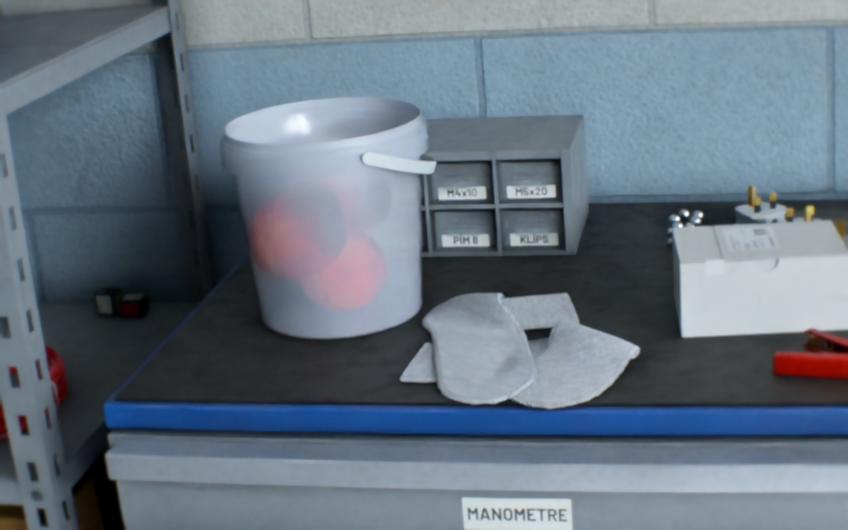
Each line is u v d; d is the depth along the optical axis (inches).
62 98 70.37
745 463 43.48
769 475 43.32
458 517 47.23
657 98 64.64
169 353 52.52
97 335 68.57
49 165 71.70
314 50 67.07
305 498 48.14
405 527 47.75
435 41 65.81
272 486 48.24
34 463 55.38
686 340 49.75
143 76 69.16
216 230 71.02
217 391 48.81
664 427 44.94
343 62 66.99
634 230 61.96
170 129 69.43
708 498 45.26
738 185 65.18
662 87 64.43
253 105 68.54
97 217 72.09
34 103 70.76
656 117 64.93
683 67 63.95
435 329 52.32
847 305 49.12
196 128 69.49
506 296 55.45
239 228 70.74
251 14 67.10
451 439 46.59
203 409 47.99
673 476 43.95
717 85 63.90
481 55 65.60
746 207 60.97
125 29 61.46
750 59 63.22
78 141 70.95
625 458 44.58
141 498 49.47
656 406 45.12
